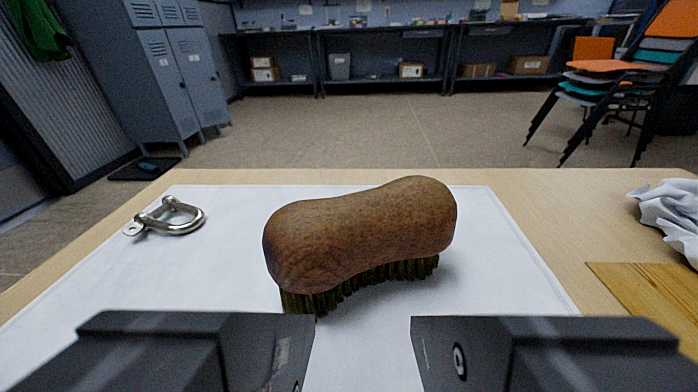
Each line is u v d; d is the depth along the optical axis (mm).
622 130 2461
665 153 2034
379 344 177
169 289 221
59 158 1767
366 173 380
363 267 183
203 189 357
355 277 204
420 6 3765
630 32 3340
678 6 1571
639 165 1891
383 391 154
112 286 226
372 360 168
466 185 341
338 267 169
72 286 227
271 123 3039
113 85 1985
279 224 166
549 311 192
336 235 165
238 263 241
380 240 178
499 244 250
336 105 3607
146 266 242
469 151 2198
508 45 3962
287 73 4399
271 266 168
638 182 333
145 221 274
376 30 3411
